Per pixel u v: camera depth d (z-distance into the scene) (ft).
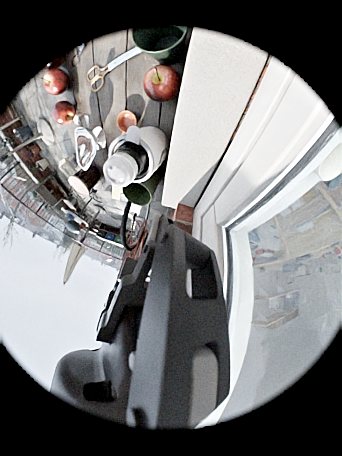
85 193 1.062
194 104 0.230
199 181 0.624
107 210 7.713
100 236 9.802
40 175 3.125
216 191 0.448
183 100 0.222
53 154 2.709
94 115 0.444
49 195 4.054
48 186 4.139
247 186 0.235
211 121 0.281
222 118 0.251
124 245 2.148
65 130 1.782
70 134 0.557
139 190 1.072
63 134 1.911
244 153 0.236
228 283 0.284
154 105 0.424
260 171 0.177
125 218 1.842
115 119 0.519
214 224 0.432
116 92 0.297
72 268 4.879
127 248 2.341
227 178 0.355
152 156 0.466
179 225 0.758
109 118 0.502
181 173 0.603
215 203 0.463
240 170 0.273
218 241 0.377
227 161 0.356
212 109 0.229
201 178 0.598
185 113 0.277
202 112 0.255
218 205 0.426
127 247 2.316
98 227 10.199
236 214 0.320
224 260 0.338
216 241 0.381
